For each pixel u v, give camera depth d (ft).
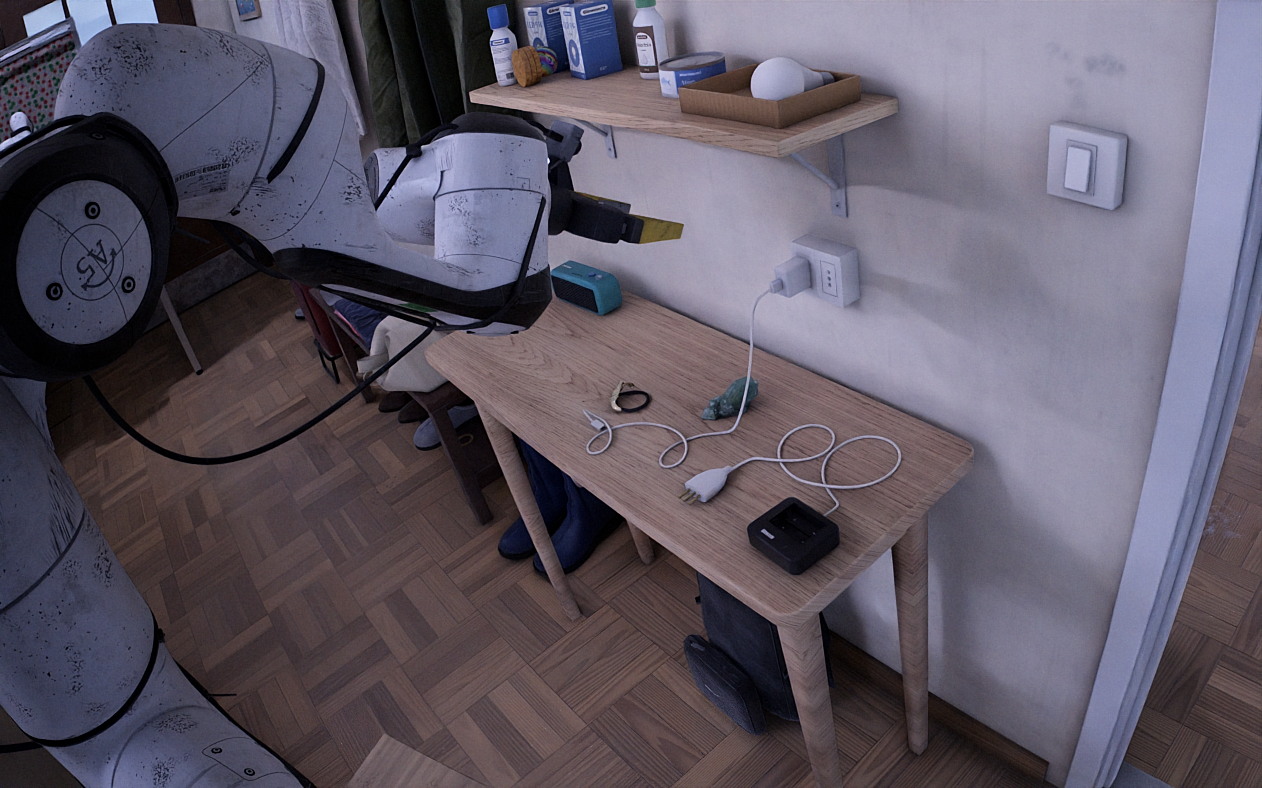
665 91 3.072
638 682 5.342
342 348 7.862
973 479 3.664
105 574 0.924
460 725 5.000
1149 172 2.377
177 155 0.970
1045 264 2.821
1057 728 4.256
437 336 5.821
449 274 1.730
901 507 3.145
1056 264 2.790
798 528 3.012
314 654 5.436
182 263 10.778
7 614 0.717
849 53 2.881
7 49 5.389
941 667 4.713
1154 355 2.710
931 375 3.499
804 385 3.842
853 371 3.833
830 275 3.423
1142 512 3.041
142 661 0.988
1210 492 3.024
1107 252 2.629
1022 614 3.935
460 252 1.857
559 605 5.919
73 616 0.830
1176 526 2.993
